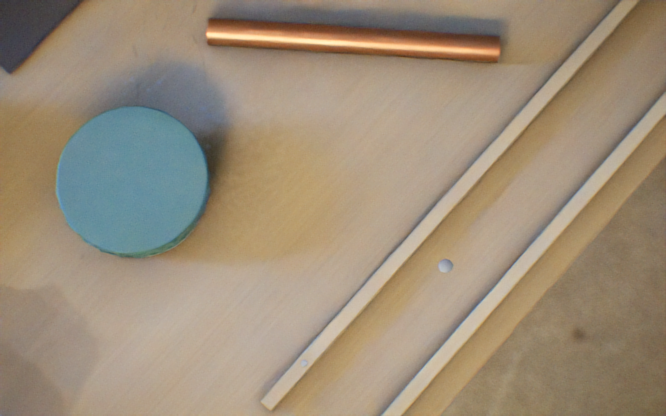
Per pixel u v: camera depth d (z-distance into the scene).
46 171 0.722
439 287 0.709
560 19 0.740
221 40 0.725
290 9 0.741
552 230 0.707
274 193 0.720
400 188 0.720
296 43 0.723
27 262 0.712
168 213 0.684
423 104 0.730
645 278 1.580
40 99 0.731
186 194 0.686
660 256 1.586
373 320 0.705
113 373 0.700
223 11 0.741
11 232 0.715
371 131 0.727
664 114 0.721
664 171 1.607
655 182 1.604
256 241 0.714
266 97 0.731
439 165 0.723
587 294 1.576
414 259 0.712
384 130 0.727
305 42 0.722
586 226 0.716
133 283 0.709
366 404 0.696
